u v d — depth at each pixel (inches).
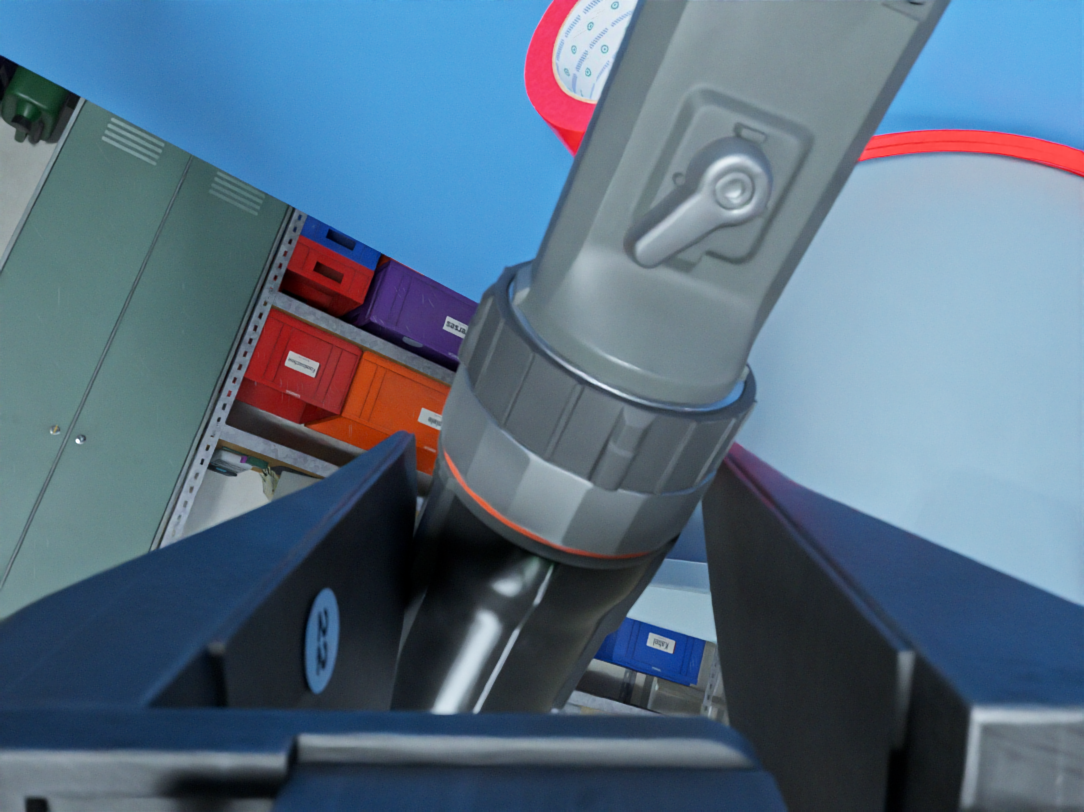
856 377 16.56
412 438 5.17
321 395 101.13
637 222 3.67
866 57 3.38
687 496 4.22
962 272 16.78
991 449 15.51
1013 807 2.29
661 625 26.77
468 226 28.19
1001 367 16.04
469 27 19.02
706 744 2.08
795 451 16.53
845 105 3.48
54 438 86.60
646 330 3.83
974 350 16.18
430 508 4.73
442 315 110.13
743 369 4.13
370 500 4.19
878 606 2.82
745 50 3.37
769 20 3.31
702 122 3.46
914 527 15.09
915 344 16.42
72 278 88.65
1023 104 16.64
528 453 3.99
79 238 89.30
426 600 4.87
